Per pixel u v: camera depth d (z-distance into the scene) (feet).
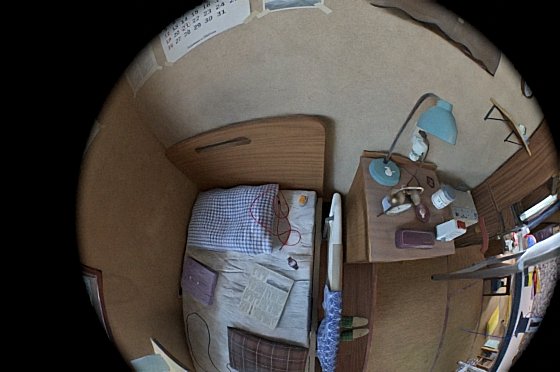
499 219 1.237
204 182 2.266
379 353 2.250
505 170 0.963
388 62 0.641
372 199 1.545
